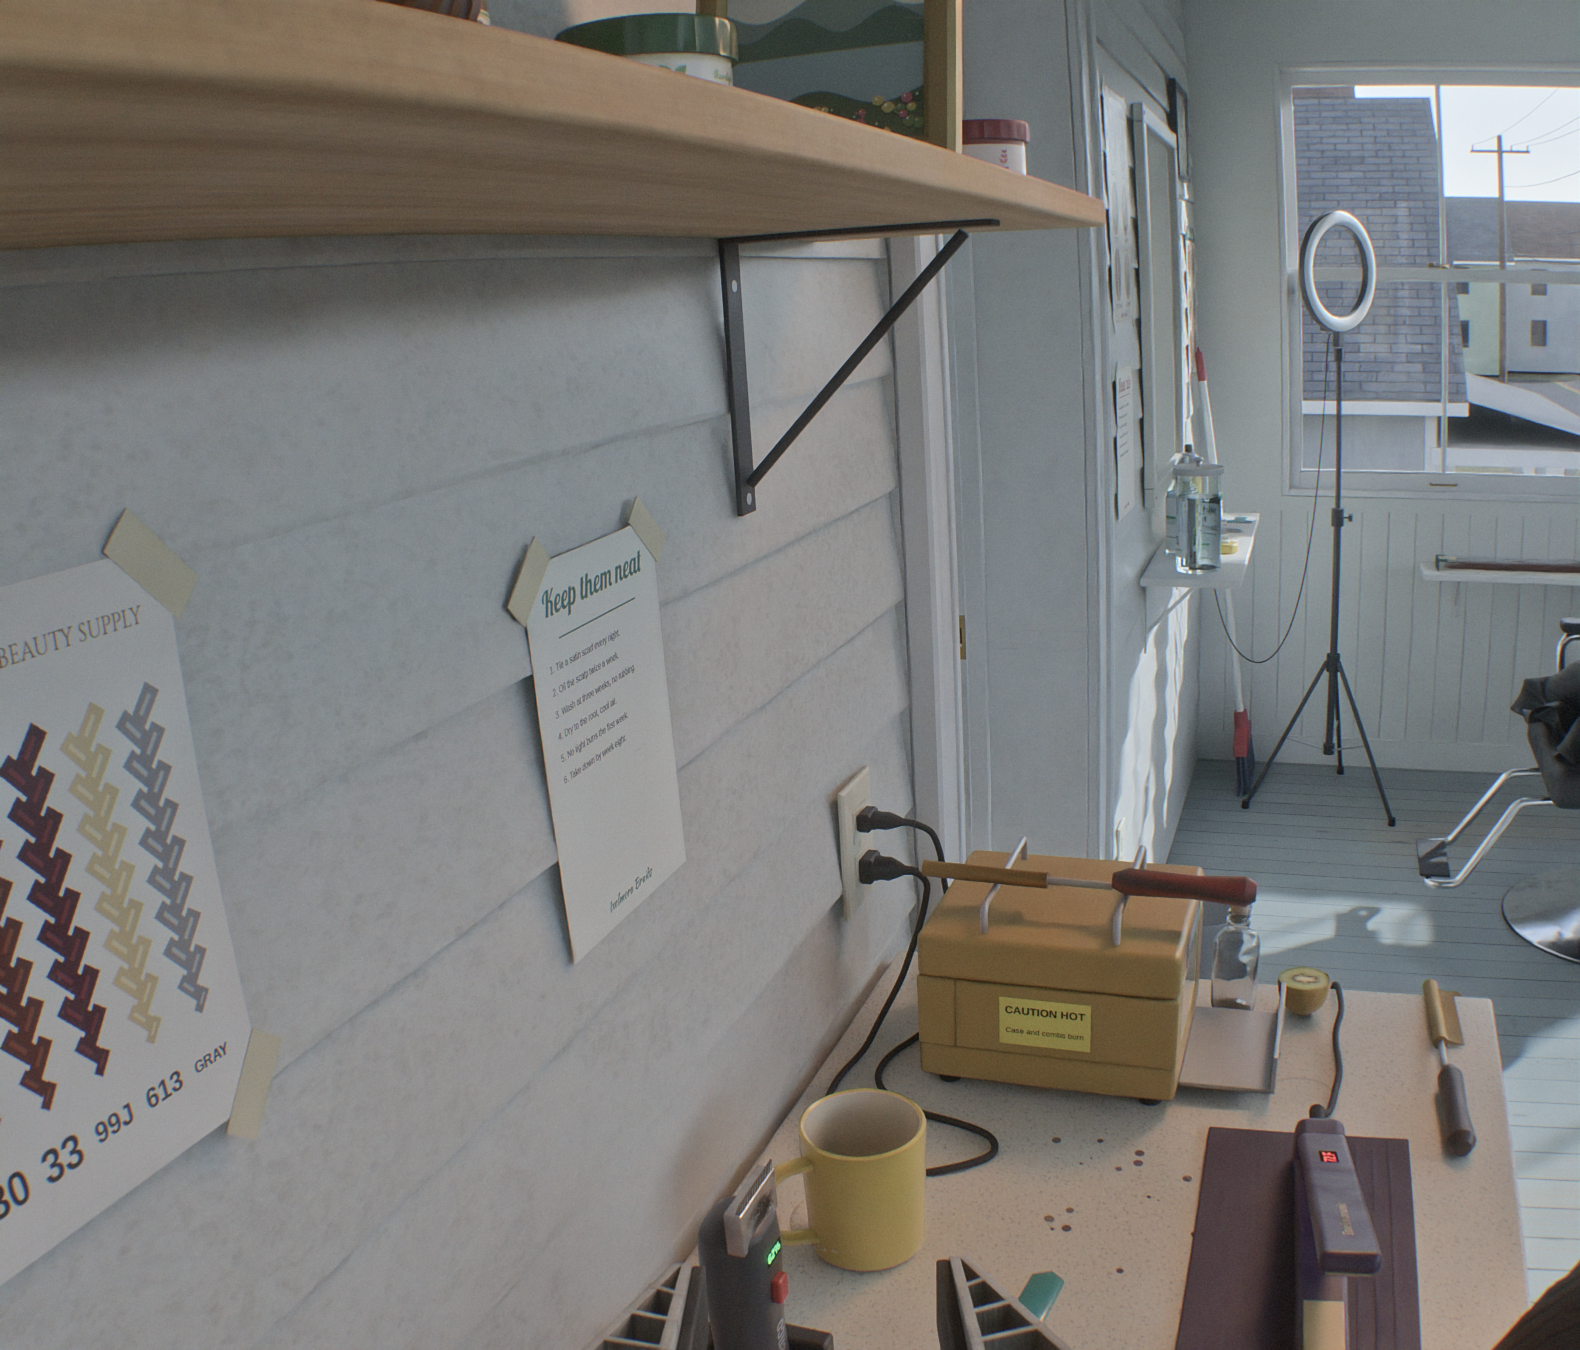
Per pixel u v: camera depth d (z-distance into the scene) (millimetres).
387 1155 578
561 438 696
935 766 1293
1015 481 2180
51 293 403
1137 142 2630
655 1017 832
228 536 479
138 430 439
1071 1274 820
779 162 397
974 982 1011
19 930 391
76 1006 413
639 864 793
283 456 508
